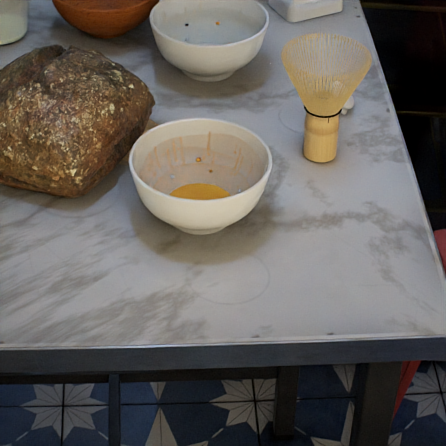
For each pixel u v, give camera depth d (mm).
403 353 937
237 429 1822
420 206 1056
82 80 1053
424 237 1023
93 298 955
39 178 1034
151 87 1197
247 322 937
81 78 1054
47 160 1024
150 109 1135
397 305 956
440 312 950
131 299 955
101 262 989
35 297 954
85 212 1040
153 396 1872
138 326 931
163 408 1853
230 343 920
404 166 1102
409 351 936
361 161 1107
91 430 1813
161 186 1044
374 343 928
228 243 1012
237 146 1049
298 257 999
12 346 910
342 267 990
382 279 980
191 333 927
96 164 1036
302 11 1300
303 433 1818
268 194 1065
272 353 928
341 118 1161
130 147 1097
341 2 1319
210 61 1161
